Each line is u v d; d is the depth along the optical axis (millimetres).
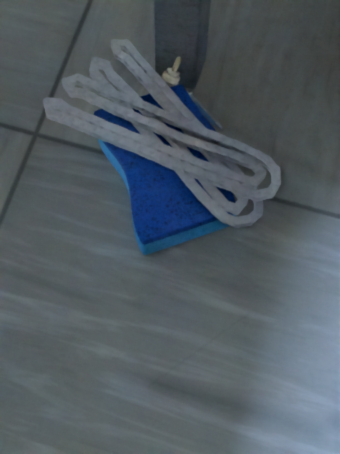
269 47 611
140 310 534
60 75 599
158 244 536
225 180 524
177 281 542
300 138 583
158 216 530
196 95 595
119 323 530
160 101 554
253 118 588
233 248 551
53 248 549
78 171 571
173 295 538
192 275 543
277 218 560
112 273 543
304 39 614
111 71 562
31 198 562
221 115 589
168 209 532
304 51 610
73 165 572
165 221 528
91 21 617
